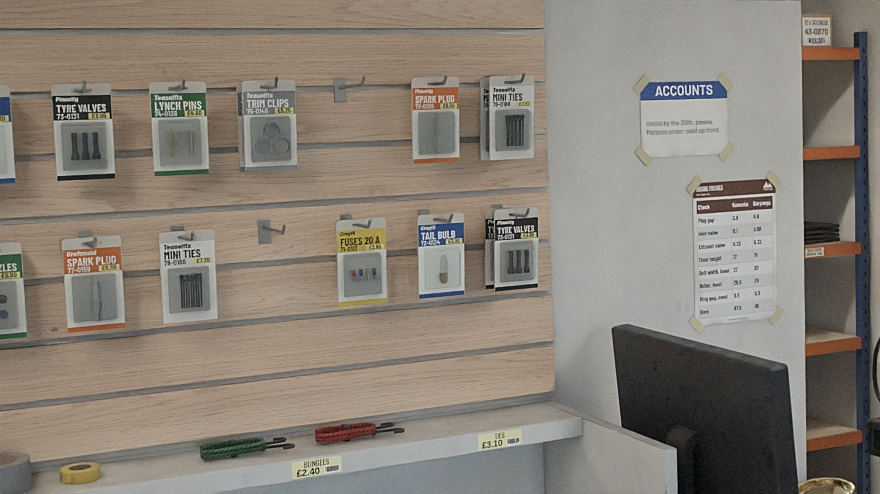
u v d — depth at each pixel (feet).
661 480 6.411
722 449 6.598
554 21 7.487
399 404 7.192
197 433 6.715
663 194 7.898
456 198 7.246
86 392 6.457
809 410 16.372
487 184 7.322
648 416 7.317
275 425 6.893
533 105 7.123
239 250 6.737
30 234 6.286
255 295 6.792
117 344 6.505
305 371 6.976
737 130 8.097
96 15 6.341
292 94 6.525
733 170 8.107
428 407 7.270
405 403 7.207
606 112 7.682
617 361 7.578
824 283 15.907
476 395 7.394
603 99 7.666
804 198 16.147
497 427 7.005
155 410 6.612
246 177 6.723
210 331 6.703
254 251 6.771
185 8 6.523
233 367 6.770
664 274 7.945
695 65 7.926
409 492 7.319
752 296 8.238
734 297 8.178
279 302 6.851
